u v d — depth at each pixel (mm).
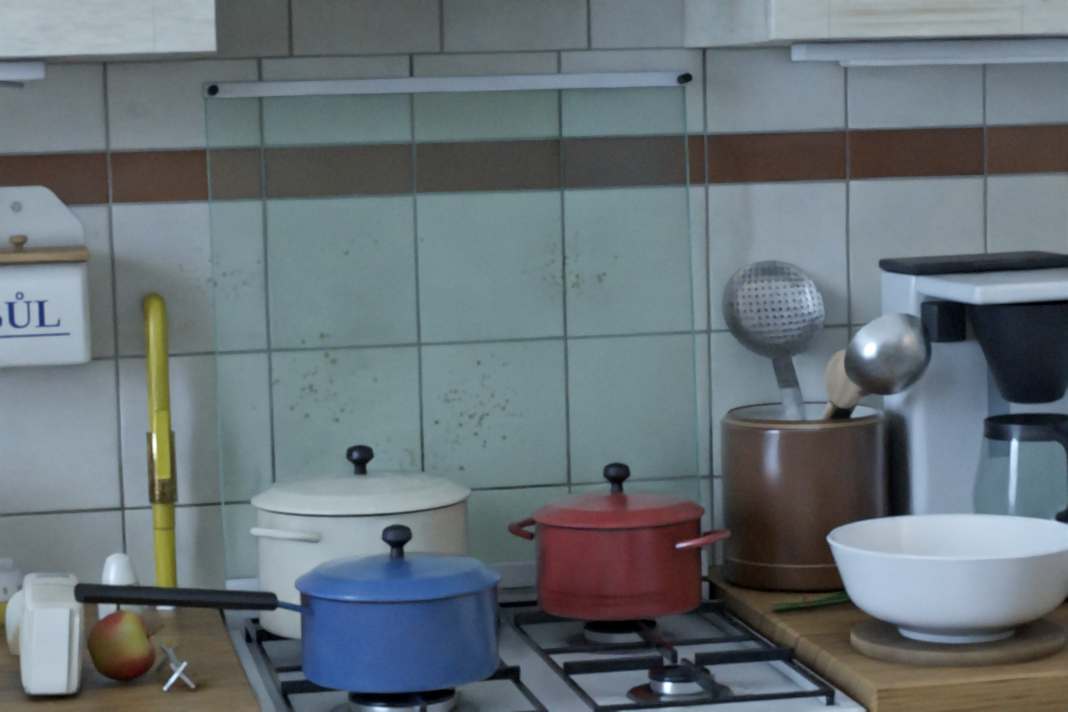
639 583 2477
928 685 2218
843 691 2290
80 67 2612
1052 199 2826
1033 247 2827
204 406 2668
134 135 2629
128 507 2665
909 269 2640
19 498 2640
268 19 2644
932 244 2804
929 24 2445
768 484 2615
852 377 2518
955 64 2790
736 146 2752
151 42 2307
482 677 2240
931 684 2219
